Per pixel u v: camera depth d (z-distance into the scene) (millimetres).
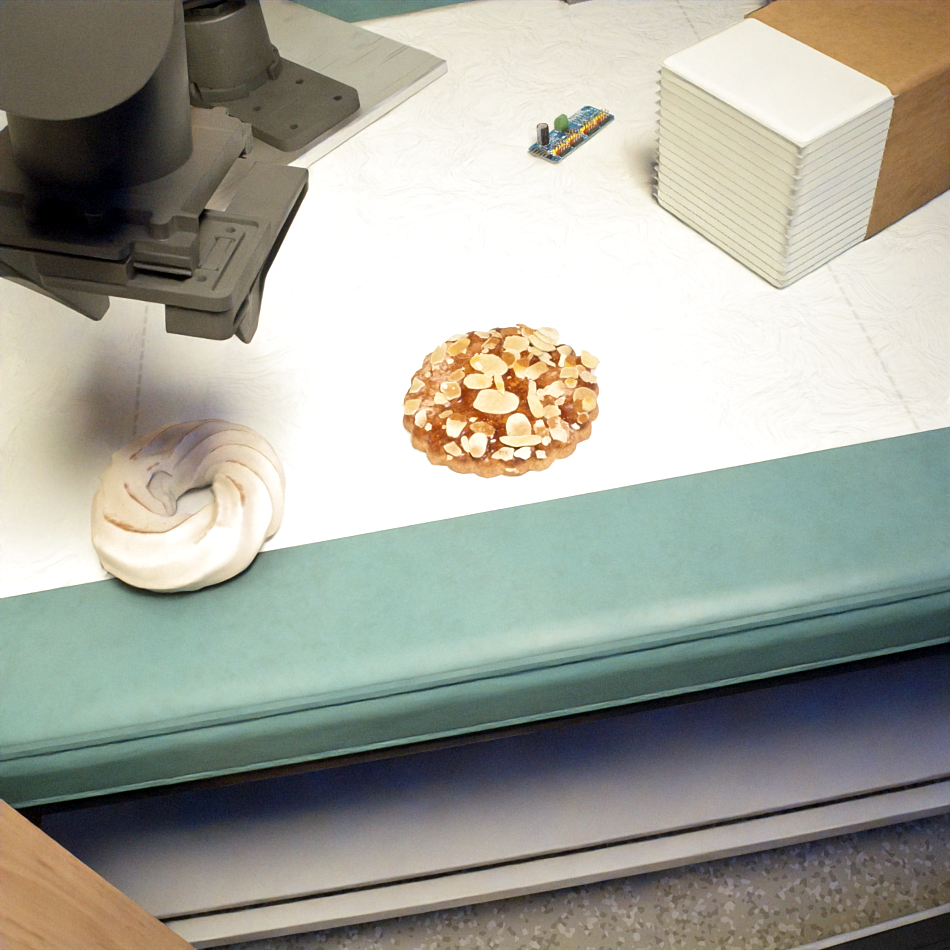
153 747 449
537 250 604
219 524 465
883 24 538
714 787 856
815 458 488
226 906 843
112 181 312
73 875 390
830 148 499
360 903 842
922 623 458
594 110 682
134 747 448
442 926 1035
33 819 1155
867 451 487
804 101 503
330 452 524
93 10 218
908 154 543
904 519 461
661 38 736
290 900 1068
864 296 551
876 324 537
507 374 522
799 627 448
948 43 521
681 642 447
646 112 680
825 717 883
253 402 553
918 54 517
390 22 794
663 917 1017
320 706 443
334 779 899
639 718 903
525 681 449
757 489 481
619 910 1026
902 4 549
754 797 847
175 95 312
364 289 600
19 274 359
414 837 859
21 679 461
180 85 314
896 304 545
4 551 508
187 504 514
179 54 308
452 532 485
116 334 600
